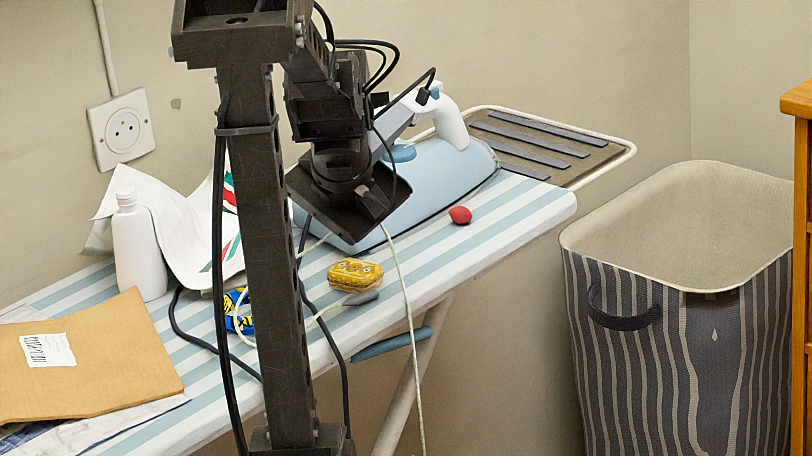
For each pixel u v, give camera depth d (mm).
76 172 1974
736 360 2485
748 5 2731
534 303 2715
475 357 2636
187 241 1912
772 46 2729
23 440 1629
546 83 2589
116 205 1906
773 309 2520
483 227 1944
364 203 1664
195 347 1759
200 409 1649
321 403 2397
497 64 2491
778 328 2550
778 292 2515
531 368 2756
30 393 1671
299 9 1127
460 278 1864
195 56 1105
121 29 1969
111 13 1952
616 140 2175
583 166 2109
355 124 1597
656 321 2499
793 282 2285
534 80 2565
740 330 2465
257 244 1160
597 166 2113
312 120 1566
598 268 2543
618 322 2484
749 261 2833
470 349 2622
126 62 1986
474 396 2661
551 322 2764
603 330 2594
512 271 2649
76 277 1931
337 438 1234
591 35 2642
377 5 2272
